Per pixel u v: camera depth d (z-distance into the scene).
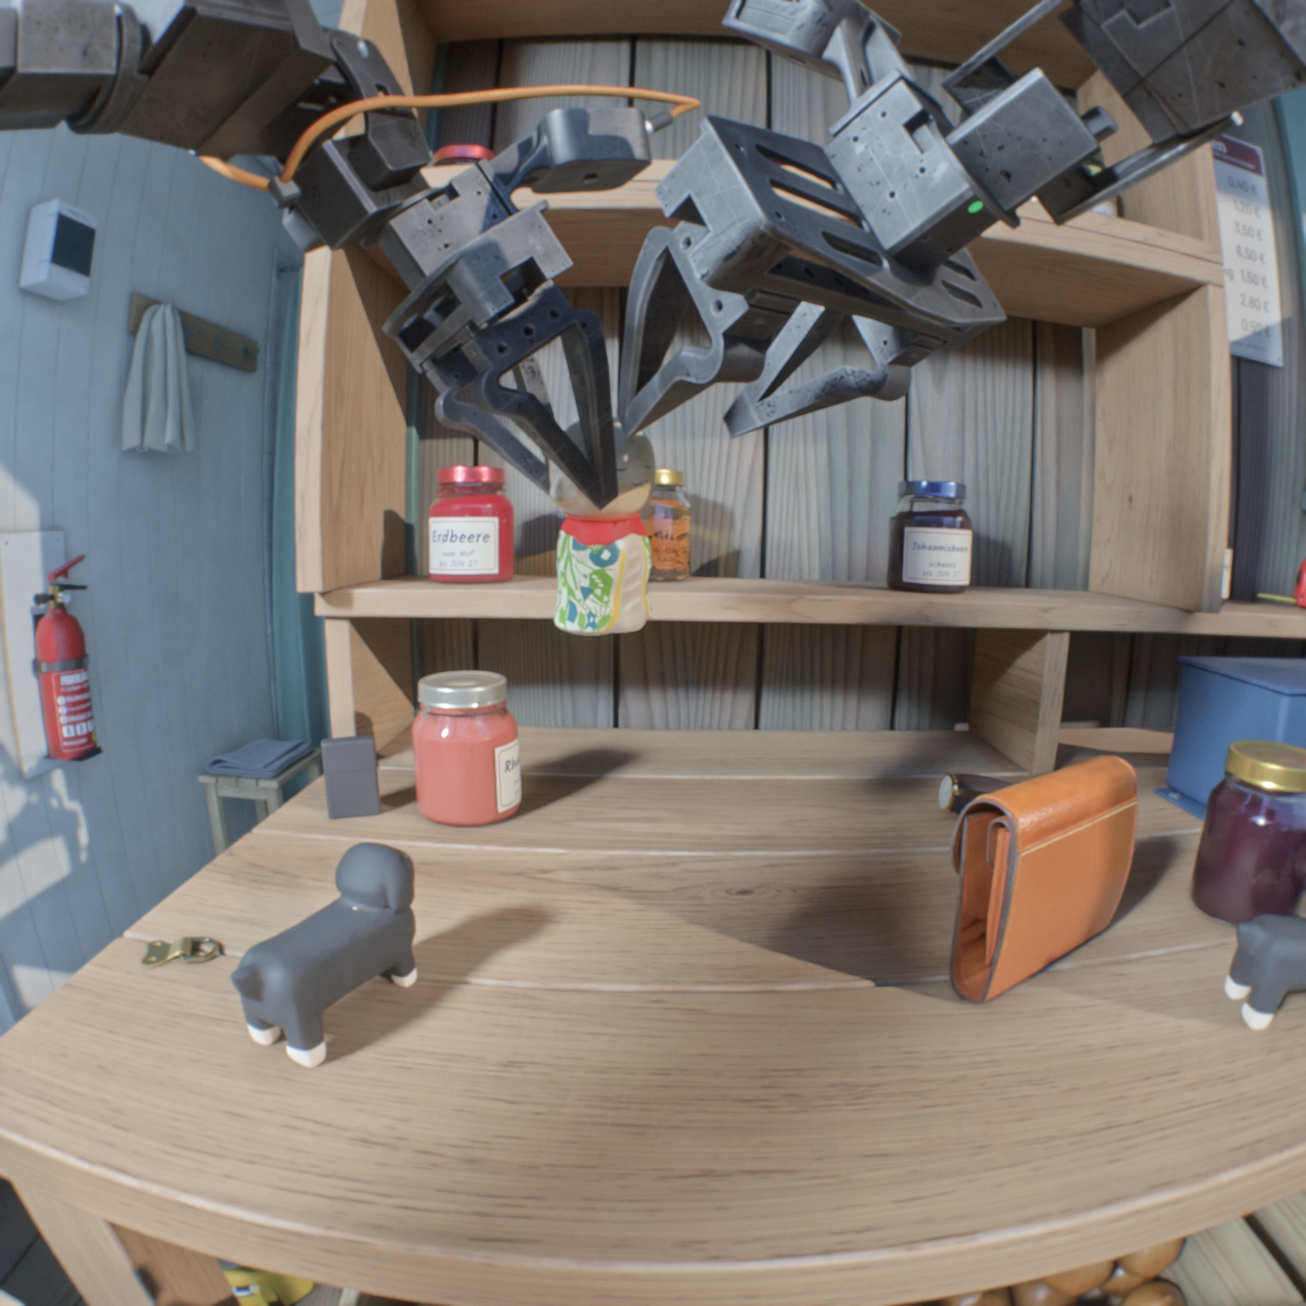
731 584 0.659
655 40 0.656
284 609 2.335
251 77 0.183
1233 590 0.776
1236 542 0.767
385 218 0.248
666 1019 0.297
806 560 0.756
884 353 0.261
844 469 0.741
